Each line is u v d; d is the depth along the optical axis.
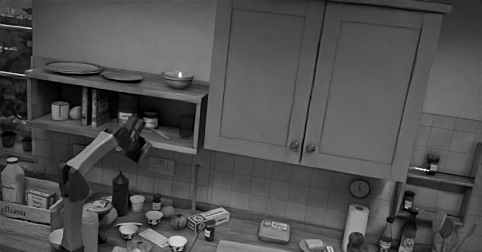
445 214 1.820
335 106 1.707
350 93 1.684
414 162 2.008
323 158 1.759
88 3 2.115
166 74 1.987
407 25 1.582
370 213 2.106
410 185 2.038
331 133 1.736
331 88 1.692
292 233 2.154
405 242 1.963
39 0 2.155
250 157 2.146
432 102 1.942
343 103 1.699
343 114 1.709
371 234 2.132
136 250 1.741
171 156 2.222
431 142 1.973
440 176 1.967
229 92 1.770
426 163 2.000
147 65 2.138
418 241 2.098
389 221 1.987
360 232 1.993
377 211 2.098
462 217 1.957
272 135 1.782
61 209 2.000
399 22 1.584
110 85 1.891
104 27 2.130
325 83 1.684
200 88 2.015
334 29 1.629
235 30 1.704
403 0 1.545
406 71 1.628
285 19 1.660
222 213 2.167
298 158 1.778
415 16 1.569
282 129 1.768
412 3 1.542
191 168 2.219
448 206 2.030
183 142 1.955
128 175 2.293
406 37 1.599
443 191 2.017
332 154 1.757
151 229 2.038
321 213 2.151
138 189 2.303
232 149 1.821
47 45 2.208
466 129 1.932
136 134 1.679
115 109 2.196
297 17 1.650
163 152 2.225
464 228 2.042
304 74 1.690
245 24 1.691
